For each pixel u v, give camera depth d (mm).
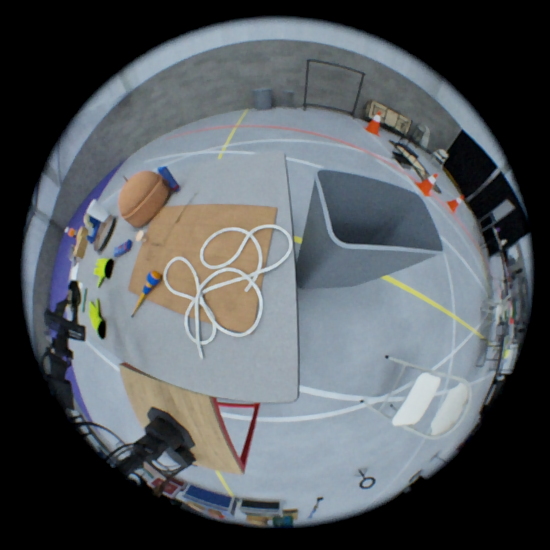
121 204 245
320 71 1067
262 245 313
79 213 2097
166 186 353
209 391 230
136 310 277
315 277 626
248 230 324
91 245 362
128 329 260
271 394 232
